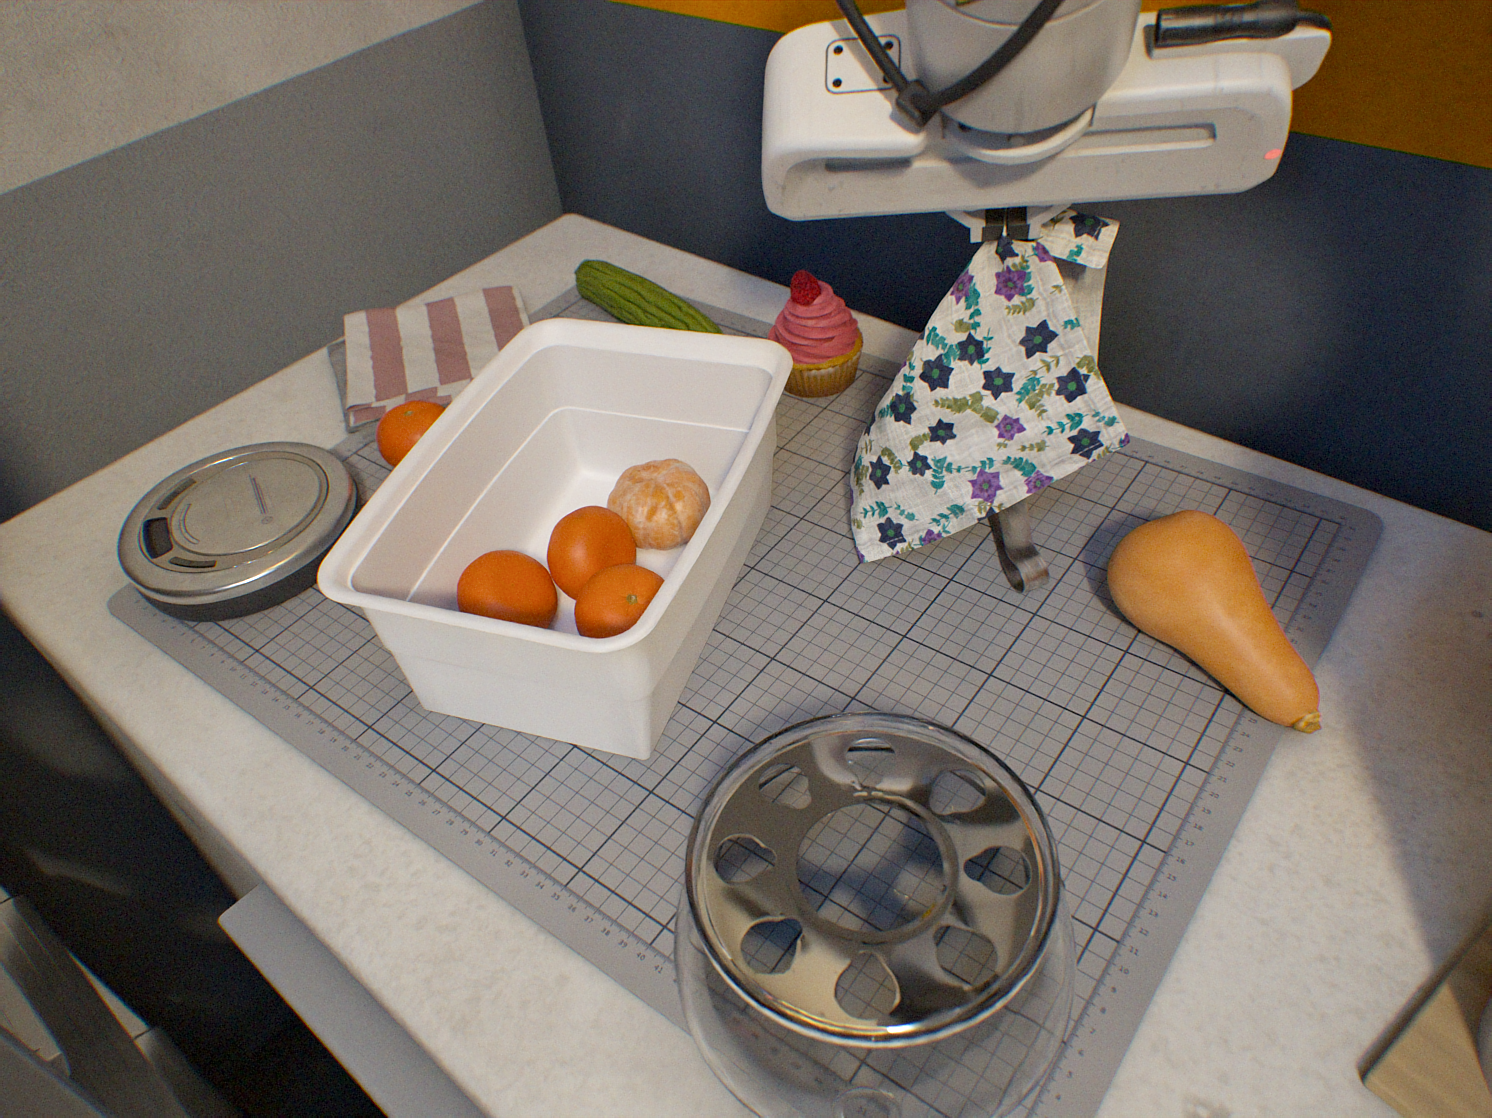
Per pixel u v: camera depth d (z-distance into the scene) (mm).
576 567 589
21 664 920
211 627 640
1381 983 435
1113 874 475
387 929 492
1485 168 584
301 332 989
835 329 723
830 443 711
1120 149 417
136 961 1138
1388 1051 408
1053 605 591
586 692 509
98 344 862
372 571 536
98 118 798
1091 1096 411
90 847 1041
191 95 839
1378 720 523
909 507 591
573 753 549
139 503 685
